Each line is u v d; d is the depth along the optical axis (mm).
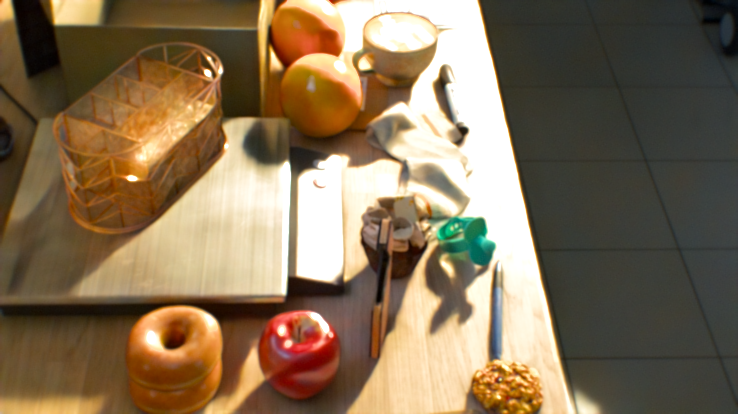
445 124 1348
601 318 2314
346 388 1030
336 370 999
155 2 1555
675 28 3222
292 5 1369
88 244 1107
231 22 1519
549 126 2834
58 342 1065
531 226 2533
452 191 1243
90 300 1053
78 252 1098
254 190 1179
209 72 1288
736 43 3028
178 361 964
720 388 2176
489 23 3217
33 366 1041
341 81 1259
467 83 1425
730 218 2573
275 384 989
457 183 1249
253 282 1072
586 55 3098
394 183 1264
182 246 1108
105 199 1089
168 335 1003
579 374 2194
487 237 1197
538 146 2767
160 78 1294
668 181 2673
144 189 1115
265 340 987
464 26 1533
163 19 1521
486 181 1271
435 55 1393
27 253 1095
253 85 1300
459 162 1293
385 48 1355
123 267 1083
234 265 1089
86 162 1136
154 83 1205
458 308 1114
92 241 1111
